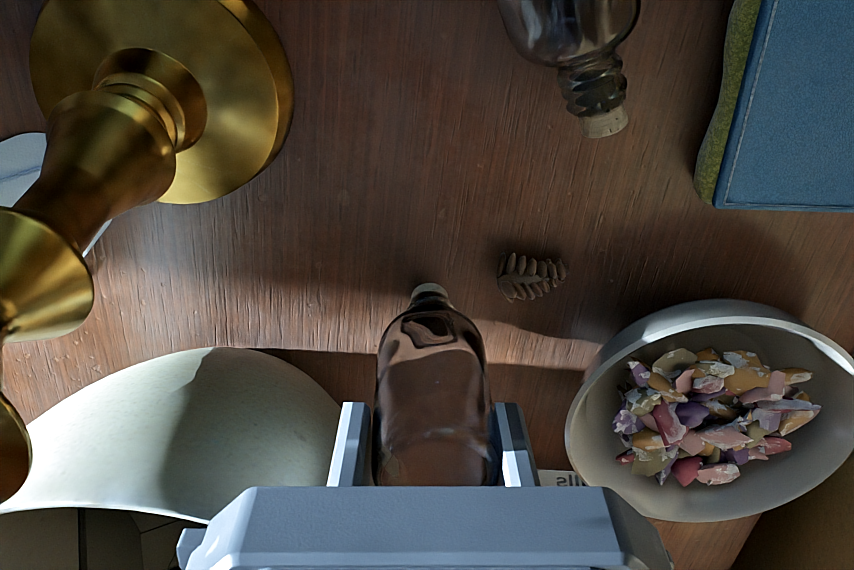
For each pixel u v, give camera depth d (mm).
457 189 291
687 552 414
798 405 294
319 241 307
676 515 342
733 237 297
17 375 359
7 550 315
